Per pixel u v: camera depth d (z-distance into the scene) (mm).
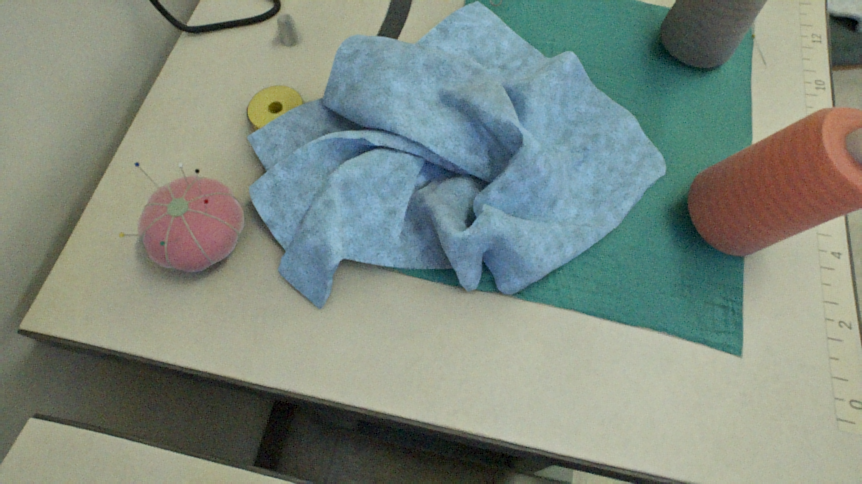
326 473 1034
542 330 364
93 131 447
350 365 357
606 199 392
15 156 382
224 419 798
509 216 345
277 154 418
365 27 484
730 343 357
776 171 310
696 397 343
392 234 377
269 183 389
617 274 379
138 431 588
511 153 373
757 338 358
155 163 428
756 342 357
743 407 340
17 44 370
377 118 382
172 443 664
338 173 364
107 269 390
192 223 355
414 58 391
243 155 429
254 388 354
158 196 365
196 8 500
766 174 316
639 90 446
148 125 444
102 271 389
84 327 372
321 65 467
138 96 492
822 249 384
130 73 476
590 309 369
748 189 328
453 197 378
